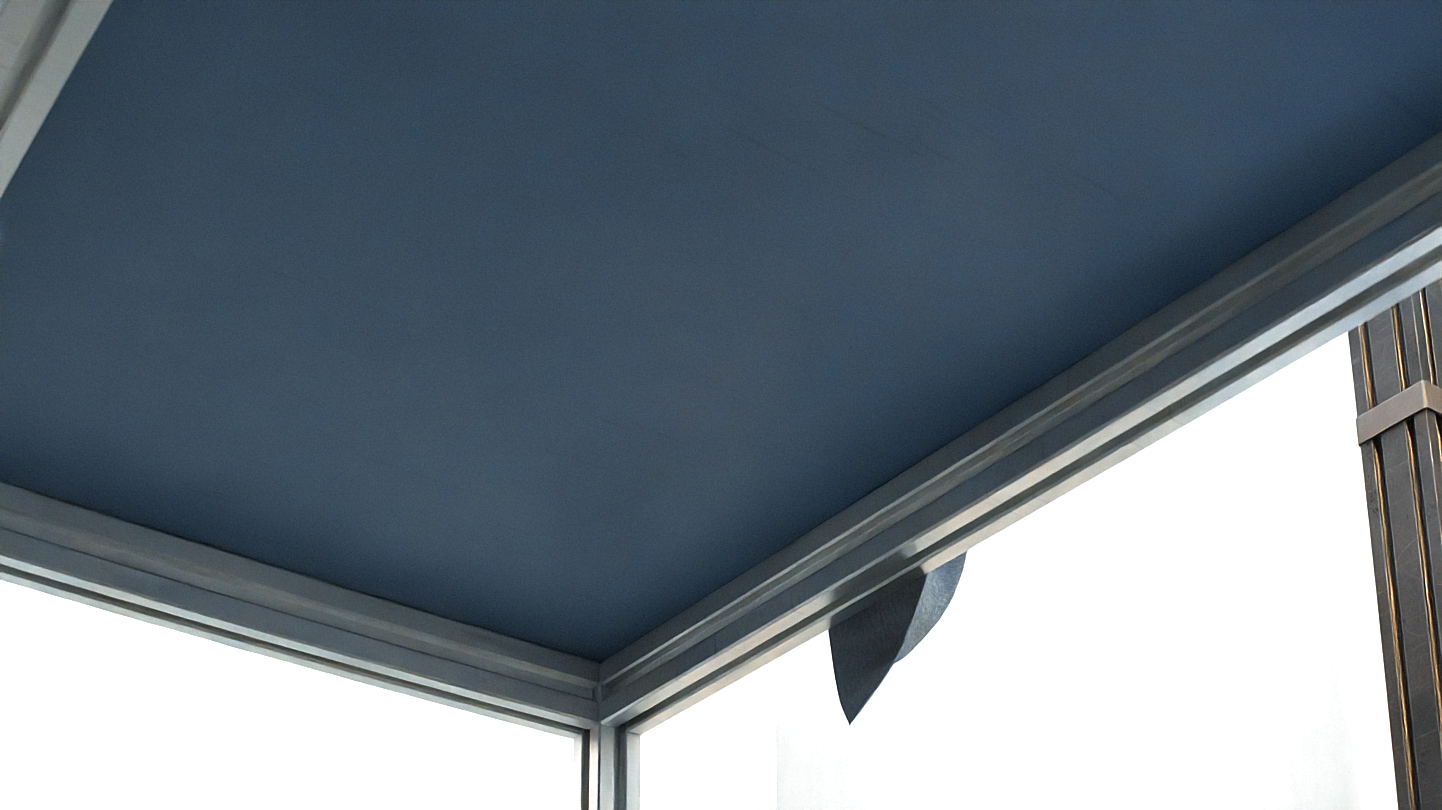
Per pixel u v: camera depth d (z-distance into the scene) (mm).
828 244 1052
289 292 1064
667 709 1492
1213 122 974
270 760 2039
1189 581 1958
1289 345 1073
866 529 1308
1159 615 1983
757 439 1233
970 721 2192
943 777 2212
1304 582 1835
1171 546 1988
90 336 1091
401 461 1237
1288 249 1053
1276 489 1886
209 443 1205
